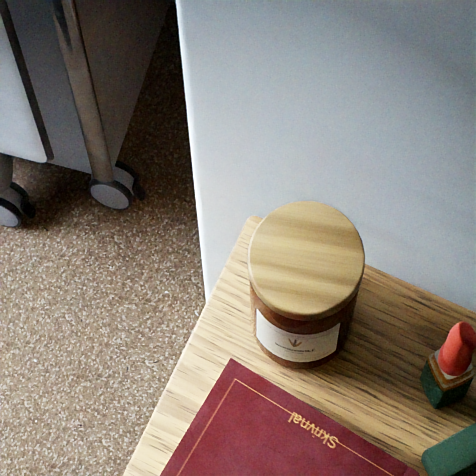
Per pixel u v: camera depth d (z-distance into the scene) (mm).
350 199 794
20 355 1642
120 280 1676
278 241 707
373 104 684
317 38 655
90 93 1435
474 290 819
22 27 1354
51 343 1646
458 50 605
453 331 683
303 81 699
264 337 753
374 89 670
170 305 1657
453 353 693
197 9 688
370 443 723
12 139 1399
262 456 724
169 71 1798
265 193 846
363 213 801
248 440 728
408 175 732
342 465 719
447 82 632
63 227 1711
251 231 816
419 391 768
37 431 1601
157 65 1803
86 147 1561
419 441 756
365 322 787
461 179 707
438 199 739
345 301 692
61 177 1741
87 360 1634
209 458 725
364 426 762
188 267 1677
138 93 1674
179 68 1799
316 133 742
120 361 1631
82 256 1692
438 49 612
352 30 633
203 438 730
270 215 713
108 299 1666
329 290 693
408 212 771
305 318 694
